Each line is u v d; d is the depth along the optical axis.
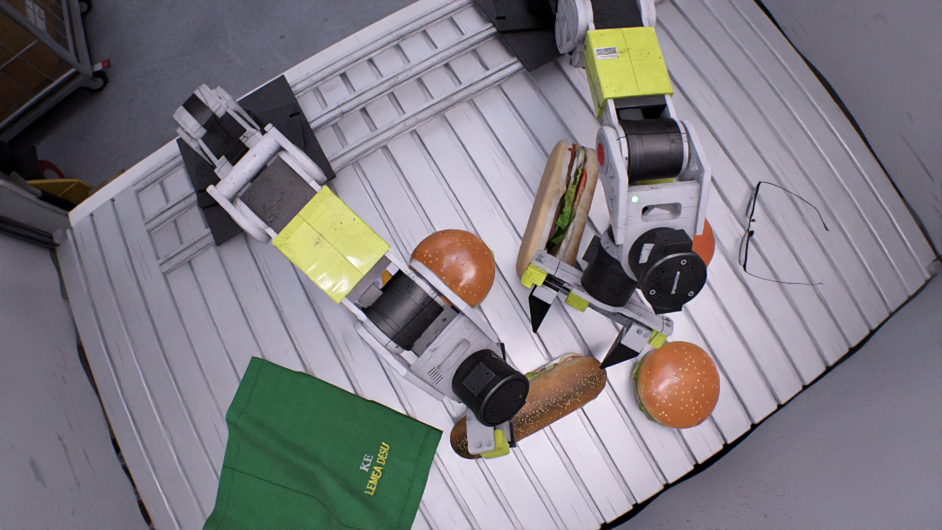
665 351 0.612
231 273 0.720
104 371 0.698
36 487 0.494
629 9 0.456
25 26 1.181
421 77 0.770
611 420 0.650
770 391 0.655
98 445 0.643
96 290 0.727
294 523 0.631
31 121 1.474
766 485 0.486
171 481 0.659
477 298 0.643
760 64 0.749
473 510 0.634
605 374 0.607
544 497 0.644
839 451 0.439
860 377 0.558
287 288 0.710
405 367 0.411
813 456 0.469
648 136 0.409
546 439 0.649
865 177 0.702
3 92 1.393
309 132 0.731
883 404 0.456
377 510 0.621
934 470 0.312
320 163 0.720
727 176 0.712
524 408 0.591
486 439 0.506
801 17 0.707
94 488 0.584
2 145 1.321
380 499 0.638
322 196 0.413
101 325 0.715
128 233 0.744
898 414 0.418
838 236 0.683
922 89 0.573
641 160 0.411
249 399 0.675
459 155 0.739
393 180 0.736
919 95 0.581
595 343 0.672
